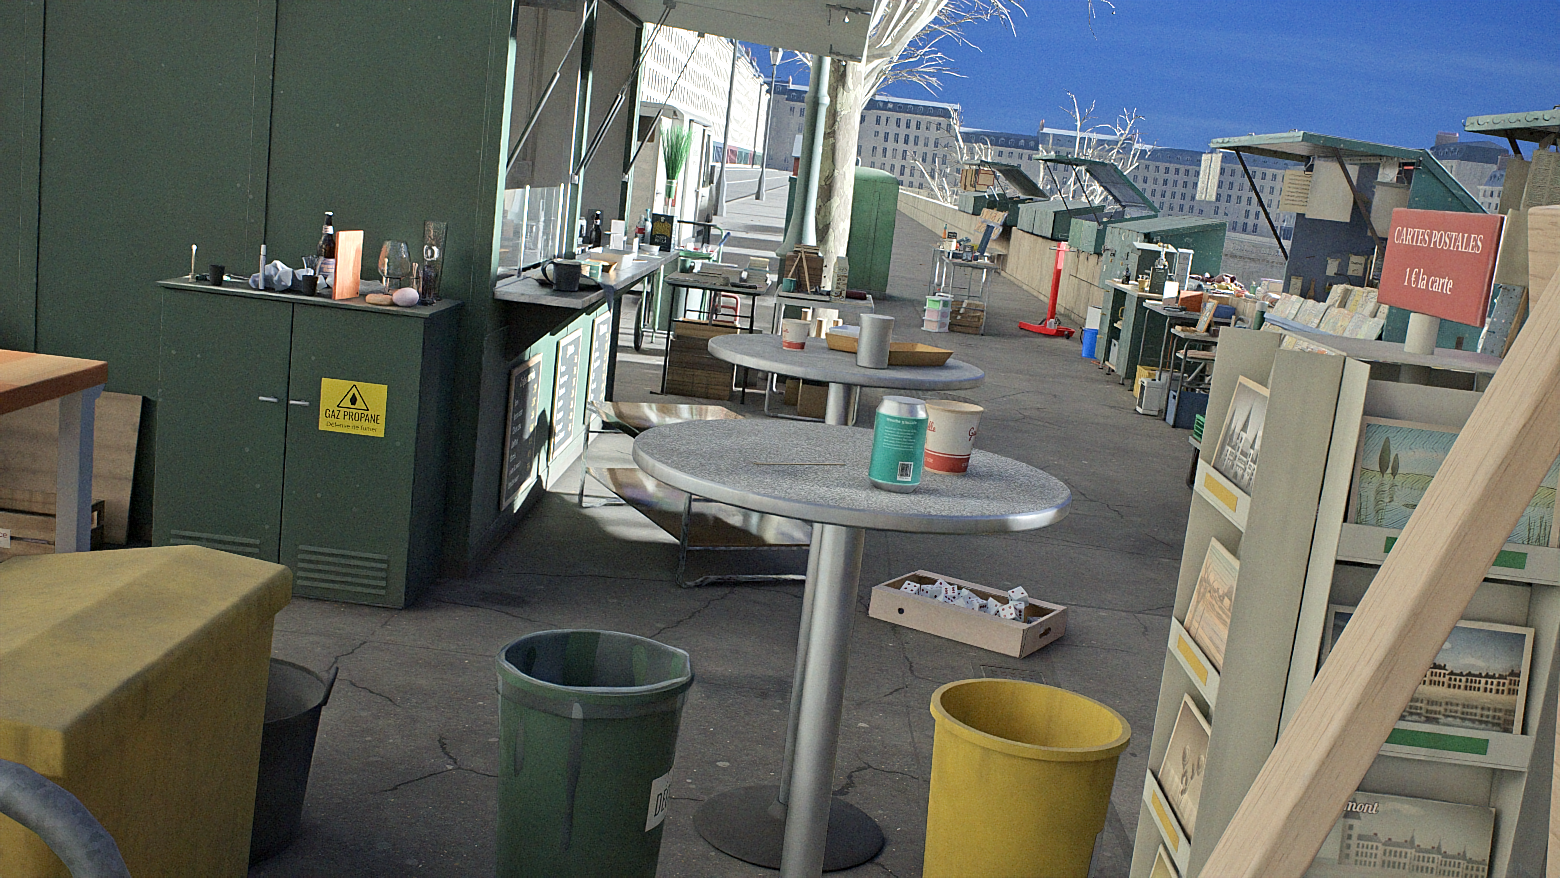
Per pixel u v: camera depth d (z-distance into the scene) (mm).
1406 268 1235
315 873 3061
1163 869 1329
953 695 2907
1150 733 4440
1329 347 1156
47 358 3528
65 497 3514
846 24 6030
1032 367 13457
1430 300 1179
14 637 2244
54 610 2385
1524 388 545
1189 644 1262
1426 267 1194
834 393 3315
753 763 3879
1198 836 1186
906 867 3393
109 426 5101
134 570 2619
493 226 4972
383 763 3620
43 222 5028
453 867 3152
